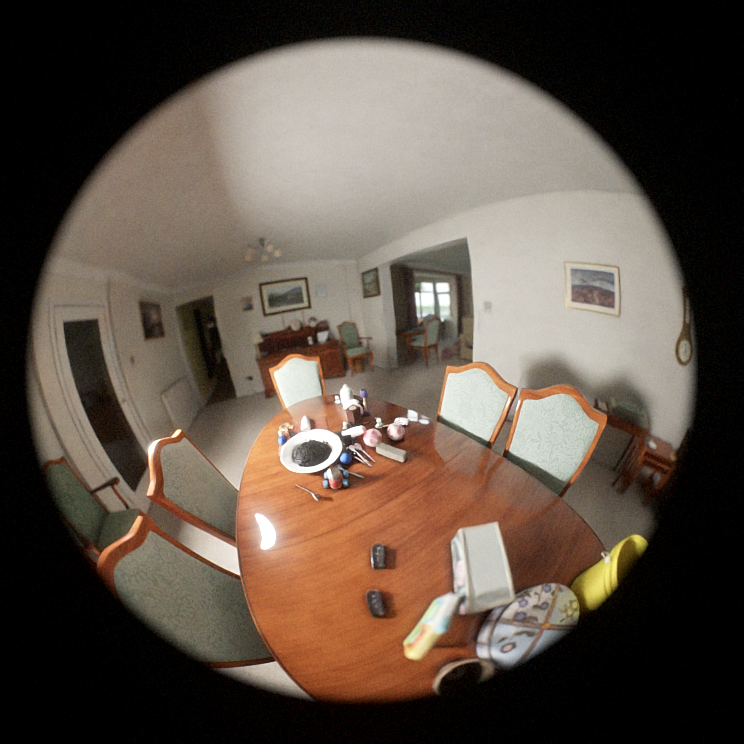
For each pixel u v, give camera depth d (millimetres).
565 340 1060
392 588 259
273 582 262
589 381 880
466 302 6187
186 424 2239
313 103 243
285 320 3539
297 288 3469
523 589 127
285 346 3621
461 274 5740
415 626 141
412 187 1148
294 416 1156
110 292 694
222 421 2511
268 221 1458
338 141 571
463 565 230
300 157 665
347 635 132
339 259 3633
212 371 3960
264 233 1710
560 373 1161
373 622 168
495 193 978
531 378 1468
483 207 1278
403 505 519
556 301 1047
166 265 1343
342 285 3914
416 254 2579
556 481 425
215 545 727
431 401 2543
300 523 474
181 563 168
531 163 404
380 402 1221
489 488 492
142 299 1366
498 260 1435
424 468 661
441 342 5914
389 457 750
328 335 3807
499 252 1386
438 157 693
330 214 1616
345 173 930
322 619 174
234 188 760
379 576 298
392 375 3658
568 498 655
